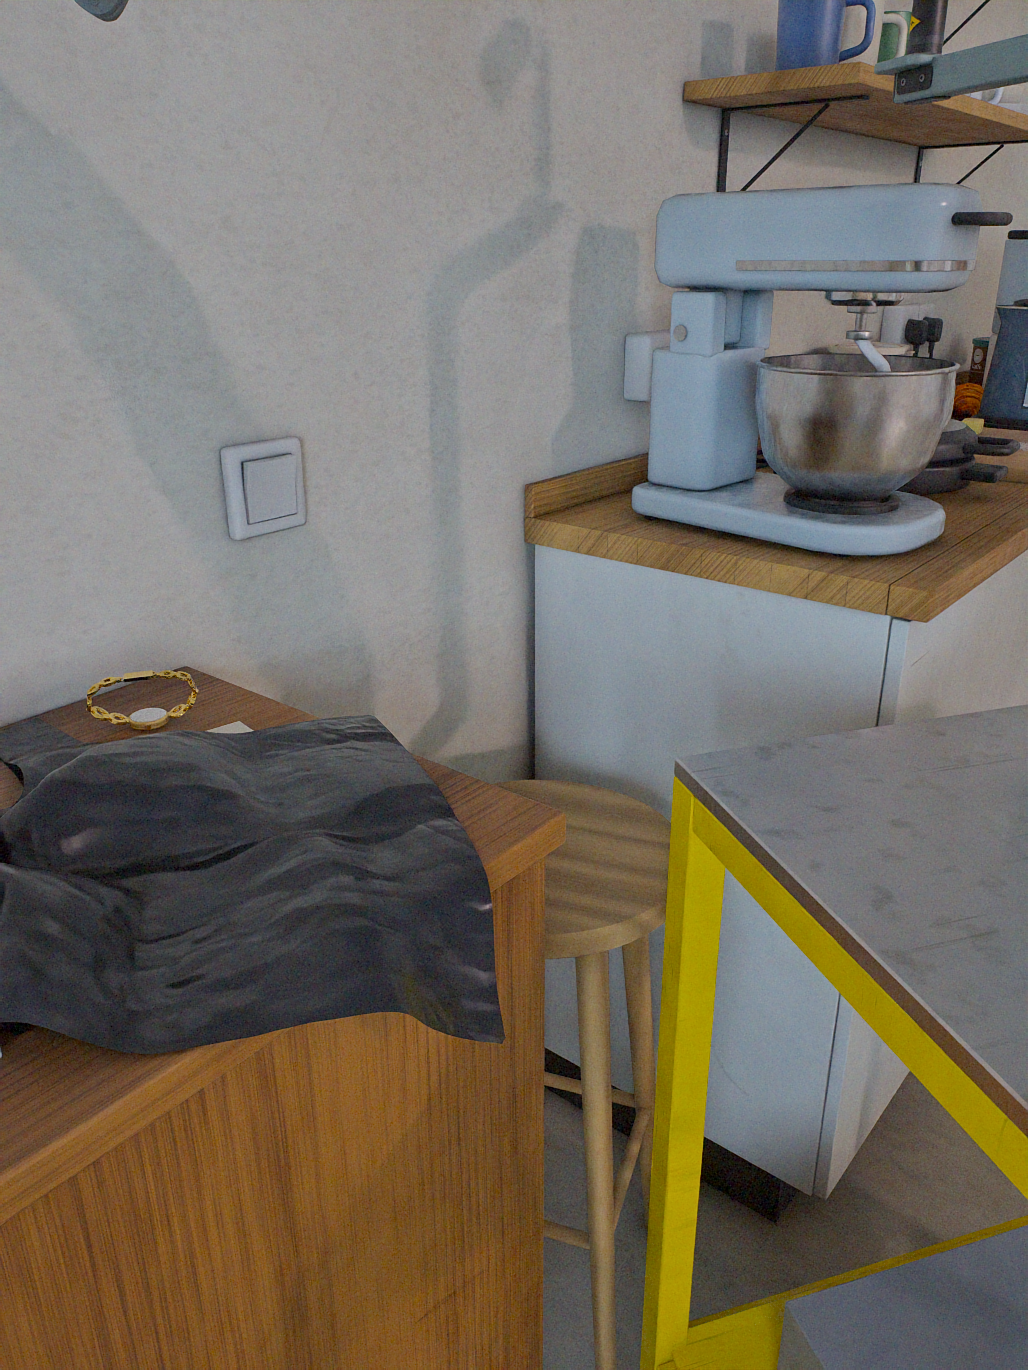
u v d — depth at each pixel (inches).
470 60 41.07
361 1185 24.44
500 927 26.44
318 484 40.19
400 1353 27.58
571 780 54.00
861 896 24.40
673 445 48.45
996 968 21.93
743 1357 39.33
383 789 27.45
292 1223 22.79
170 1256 20.14
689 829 30.78
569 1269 52.39
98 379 32.41
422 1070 25.26
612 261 51.20
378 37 37.46
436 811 26.83
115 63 30.54
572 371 50.81
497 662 51.68
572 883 40.11
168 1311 20.45
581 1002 39.92
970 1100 19.96
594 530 48.02
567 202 47.57
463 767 51.56
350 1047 22.90
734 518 45.60
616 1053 58.11
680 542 45.83
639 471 56.41
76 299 31.29
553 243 47.49
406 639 46.14
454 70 40.56
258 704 33.53
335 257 38.28
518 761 55.14
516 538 50.51
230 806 26.16
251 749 30.15
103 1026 18.80
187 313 34.22
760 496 47.47
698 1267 52.46
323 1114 22.73
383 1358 26.99
